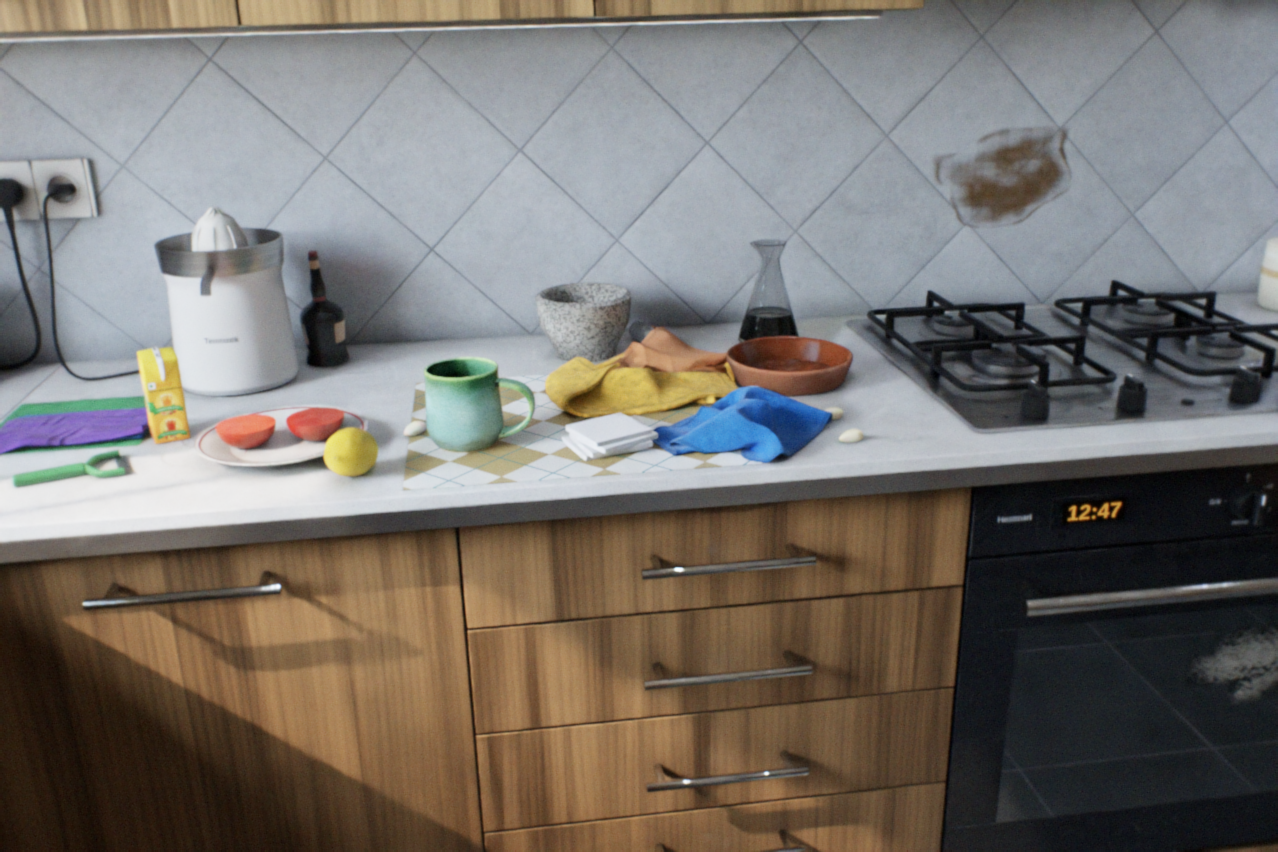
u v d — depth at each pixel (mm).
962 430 1375
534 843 1444
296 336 1764
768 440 1299
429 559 1290
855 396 1499
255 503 1219
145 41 1594
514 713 1375
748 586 1359
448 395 1304
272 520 1216
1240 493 1394
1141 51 1793
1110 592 1367
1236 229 1920
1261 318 1805
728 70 1716
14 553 1189
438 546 1286
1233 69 1824
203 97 1629
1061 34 1767
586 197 1752
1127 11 1769
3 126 1606
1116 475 1374
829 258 1839
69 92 1603
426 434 1399
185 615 1272
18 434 1405
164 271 1511
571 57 1679
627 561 1325
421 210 1725
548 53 1673
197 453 1360
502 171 1722
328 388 1580
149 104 1622
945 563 1386
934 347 1540
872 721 1451
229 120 1644
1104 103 1814
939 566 1386
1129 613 1446
